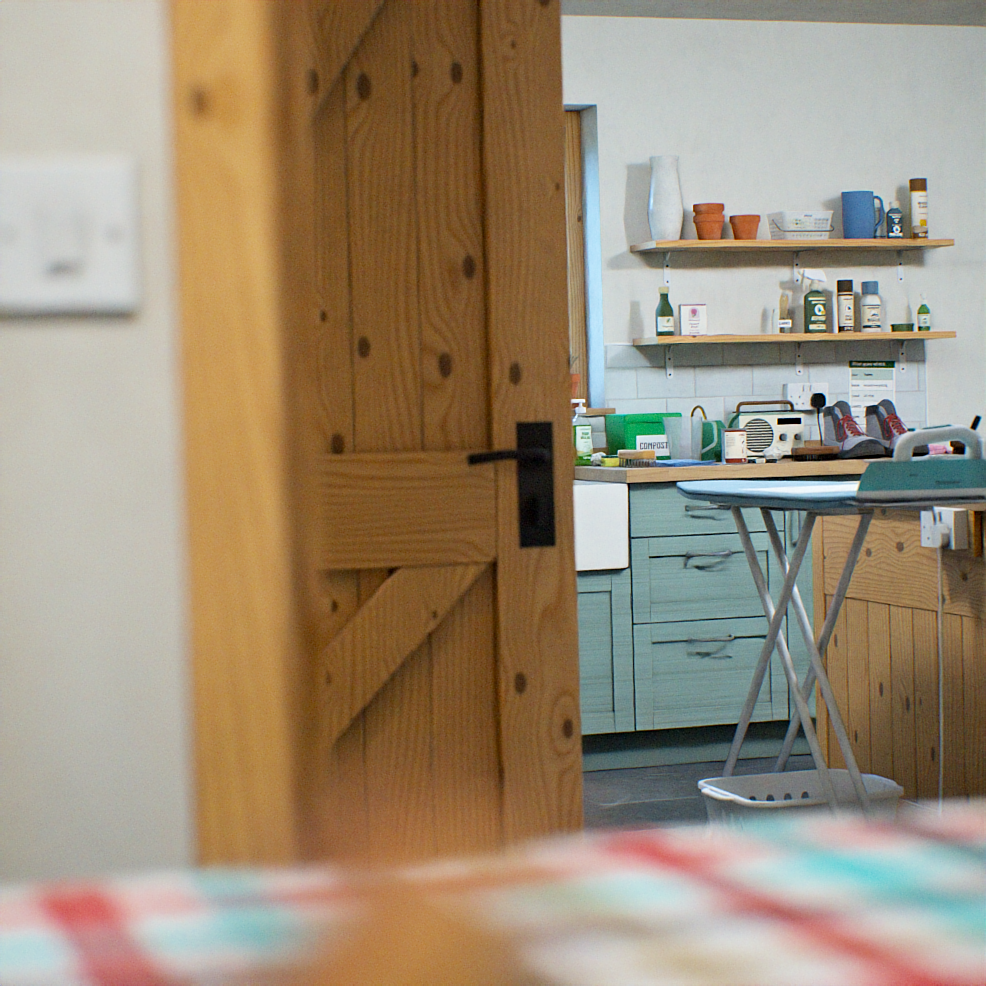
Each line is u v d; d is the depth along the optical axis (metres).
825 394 7.585
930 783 5.247
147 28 1.340
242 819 1.353
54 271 1.318
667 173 7.266
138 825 1.351
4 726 1.325
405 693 3.455
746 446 6.972
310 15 3.369
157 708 1.352
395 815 3.456
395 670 3.432
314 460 1.504
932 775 5.236
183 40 1.331
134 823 1.350
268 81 1.362
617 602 6.791
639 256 7.407
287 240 1.495
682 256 7.453
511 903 0.206
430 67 3.439
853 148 7.630
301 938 0.181
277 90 1.408
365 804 3.448
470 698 3.483
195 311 1.337
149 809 1.352
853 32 7.619
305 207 1.498
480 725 3.489
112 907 0.894
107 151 1.335
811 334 7.359
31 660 1.329
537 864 0.215
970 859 0.939
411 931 0.188
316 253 3.400
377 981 0.181
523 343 3.469
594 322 7.446
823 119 7.594
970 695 5.058
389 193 3.427
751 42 7.508
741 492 4.894
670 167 7.271
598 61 7.347
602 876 0.926
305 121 1.496
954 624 5.113
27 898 0.915
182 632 1.356
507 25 3.449
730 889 0.895
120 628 1.344
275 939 0.180
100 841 1.344
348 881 0.189
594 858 0.963
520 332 3.467
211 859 1.348
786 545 6.955
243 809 1.353
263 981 0.176
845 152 7.622
